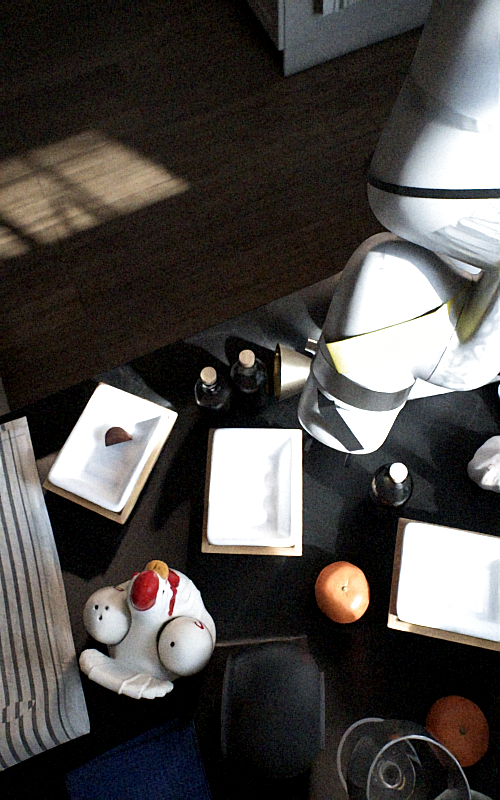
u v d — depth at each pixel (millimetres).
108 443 641
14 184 2079
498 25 263
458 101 288
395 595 558
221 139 2112
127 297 1864
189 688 568
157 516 637
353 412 449
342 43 2209
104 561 621
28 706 558
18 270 1929
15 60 2339
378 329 392
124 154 2108
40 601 600
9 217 2020
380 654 572
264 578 606
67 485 604
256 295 1842
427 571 576
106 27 2389
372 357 403
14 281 1912
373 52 2248
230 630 587
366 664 569
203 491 645
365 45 2259
